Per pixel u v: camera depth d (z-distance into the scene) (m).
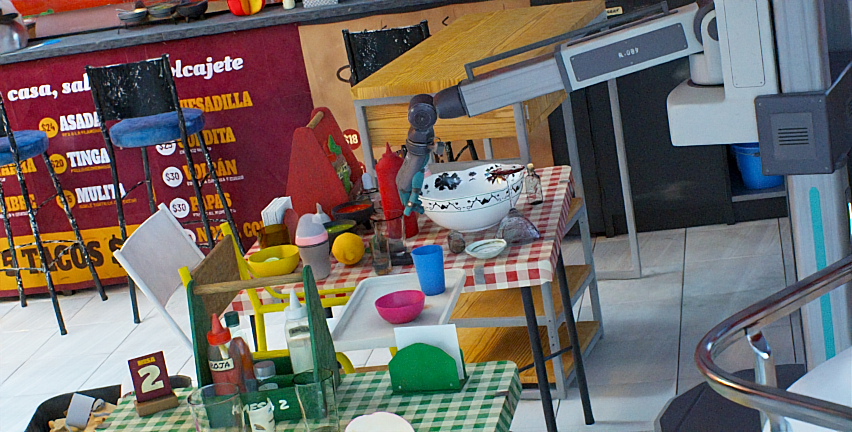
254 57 6.034
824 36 3.200
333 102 6.036
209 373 2.970
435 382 2.914
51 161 6.318
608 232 6.013
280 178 6.162
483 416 2.774
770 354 1.806
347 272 3.703
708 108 3.313
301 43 5.988
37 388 5.504
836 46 3.523
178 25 6.137
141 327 5.953
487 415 2.775
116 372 5.522
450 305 3.257
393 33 5.437
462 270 3.454
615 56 3.471
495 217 3.805
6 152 5.890
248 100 6.090
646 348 4.907
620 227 6.016
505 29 5.025
